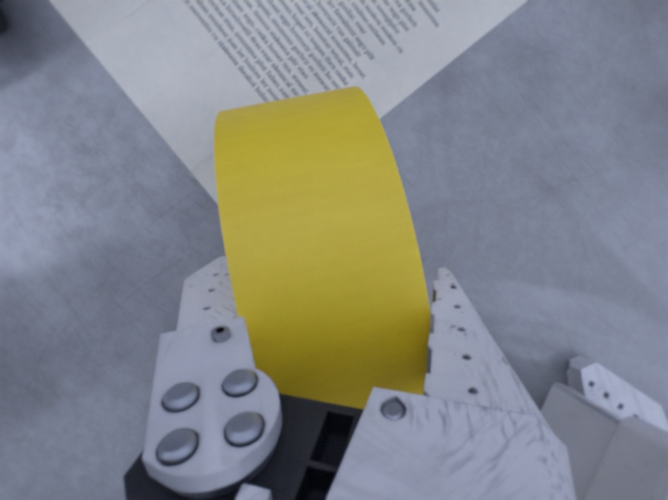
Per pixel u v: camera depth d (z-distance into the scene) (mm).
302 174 115
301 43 238
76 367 234
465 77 245
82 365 235
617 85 252
